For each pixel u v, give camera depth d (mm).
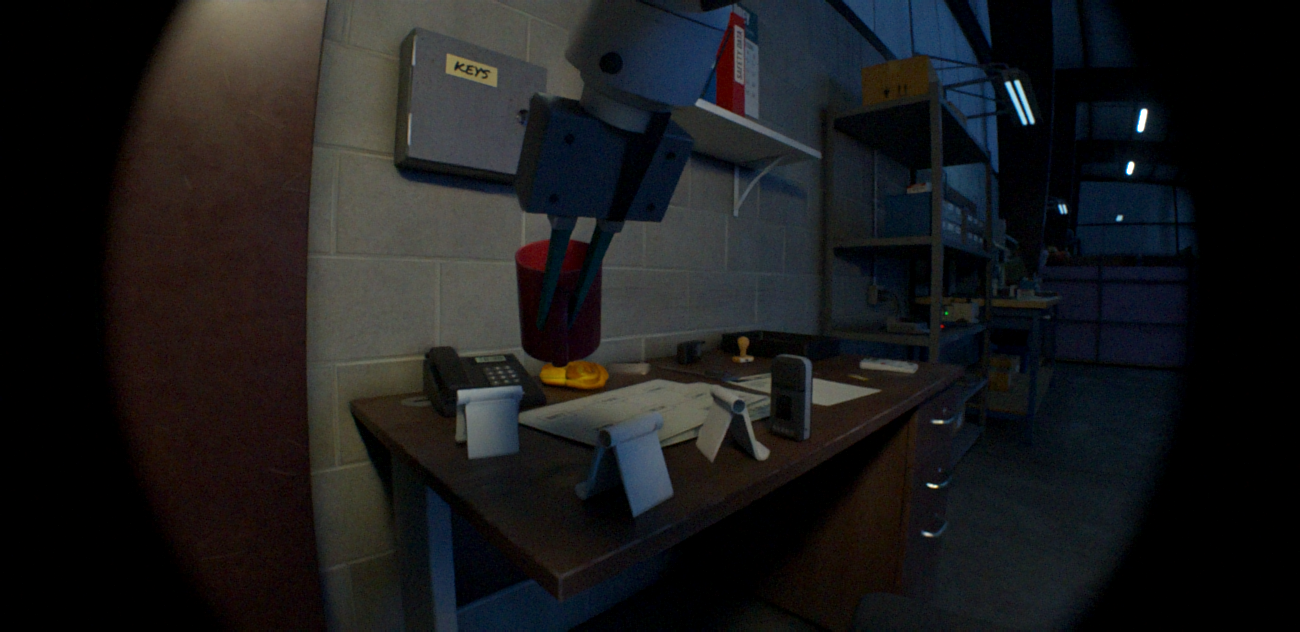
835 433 742
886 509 1124
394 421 760
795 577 1297
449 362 869
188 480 402
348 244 878
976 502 2001
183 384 396
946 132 2275
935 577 1352
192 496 404
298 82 435
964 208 2633
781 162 1689
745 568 1419
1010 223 5931
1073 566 1406
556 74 1194
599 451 487
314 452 837
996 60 5956
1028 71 5679
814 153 1590
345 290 876
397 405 859
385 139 917
